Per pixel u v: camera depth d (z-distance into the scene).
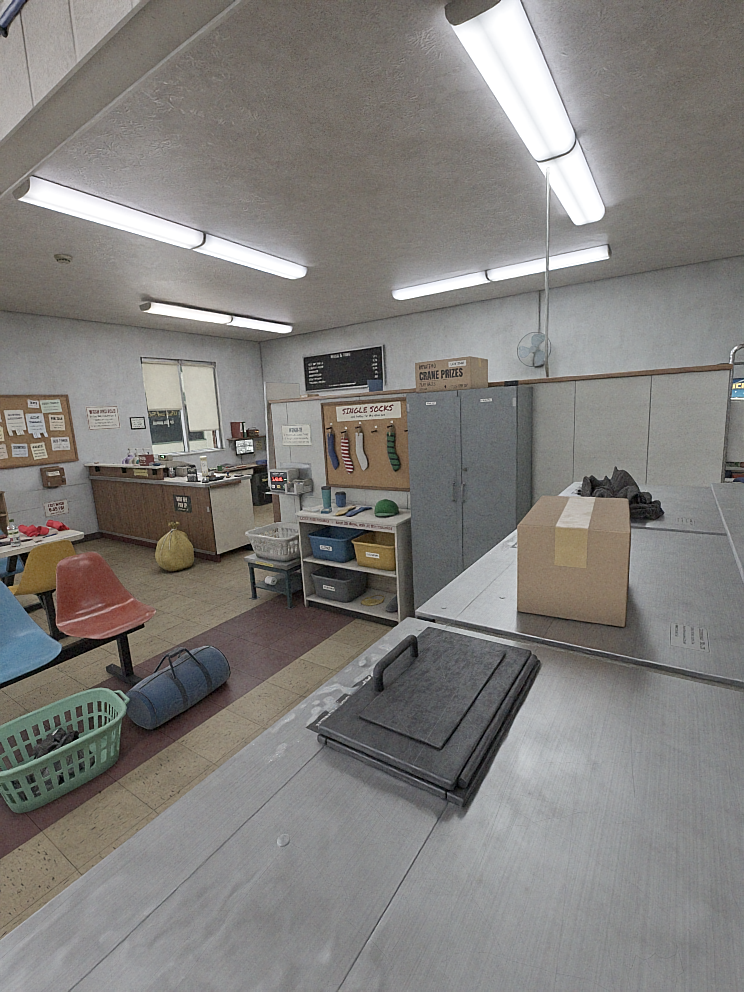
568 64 1.979
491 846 0.329
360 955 0.265
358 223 3.589
